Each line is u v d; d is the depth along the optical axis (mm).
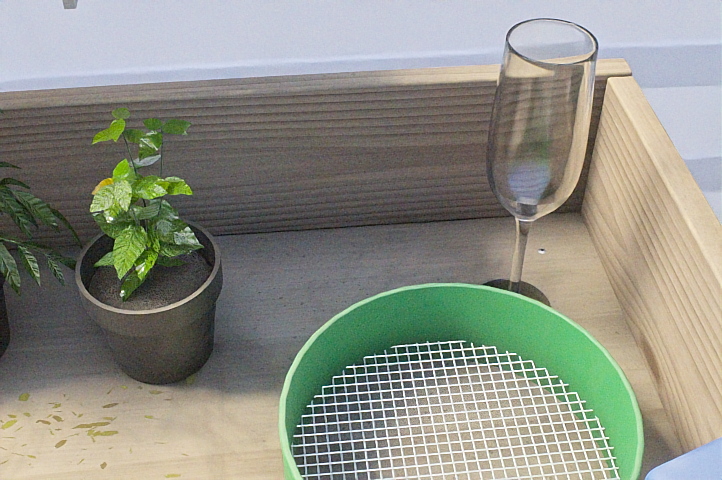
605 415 570
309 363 564
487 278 699
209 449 584
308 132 675
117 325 569
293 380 542
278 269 705
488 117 683
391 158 698
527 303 585
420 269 705
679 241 566
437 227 741
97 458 579
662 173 587
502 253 719
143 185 514
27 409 606
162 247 570
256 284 693
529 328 598
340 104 662
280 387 621
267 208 717
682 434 579
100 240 611
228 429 596
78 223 707
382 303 591
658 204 594
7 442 587
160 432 594
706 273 532
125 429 595
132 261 522
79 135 655
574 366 586
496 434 594
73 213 700
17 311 671
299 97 654
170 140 666
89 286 603
